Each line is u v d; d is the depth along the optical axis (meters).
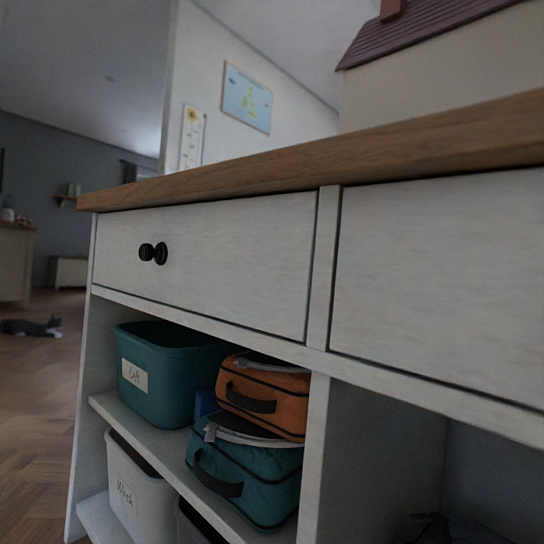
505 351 0.207
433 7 0.849
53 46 2.846
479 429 0.621
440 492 0.645
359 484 0.370
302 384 0.418
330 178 0.281
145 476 0.573
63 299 3.848
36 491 0.838
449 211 0.233
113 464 0.670
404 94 0.826
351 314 0.281
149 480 0.566
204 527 0.571
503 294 0.209
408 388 0.245
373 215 0.272
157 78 3.199
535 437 0.195
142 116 4.124
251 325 0.361
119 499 0.656
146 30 2.527
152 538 0.583
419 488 0.541
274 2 2.147
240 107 2.548
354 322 0.278
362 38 0.986
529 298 0.200
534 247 0.200
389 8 0.925
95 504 0.700
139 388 0.624
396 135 0.229
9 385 1.433
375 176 0.263
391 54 0.856
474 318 0.219
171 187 0.430
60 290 4.597
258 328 0.354
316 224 0.316
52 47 2.861
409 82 0.819
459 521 0.437
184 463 0.498
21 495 0.822
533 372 0.197
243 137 2.611
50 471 0.913
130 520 0.623
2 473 0.893
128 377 0.654
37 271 4.721
